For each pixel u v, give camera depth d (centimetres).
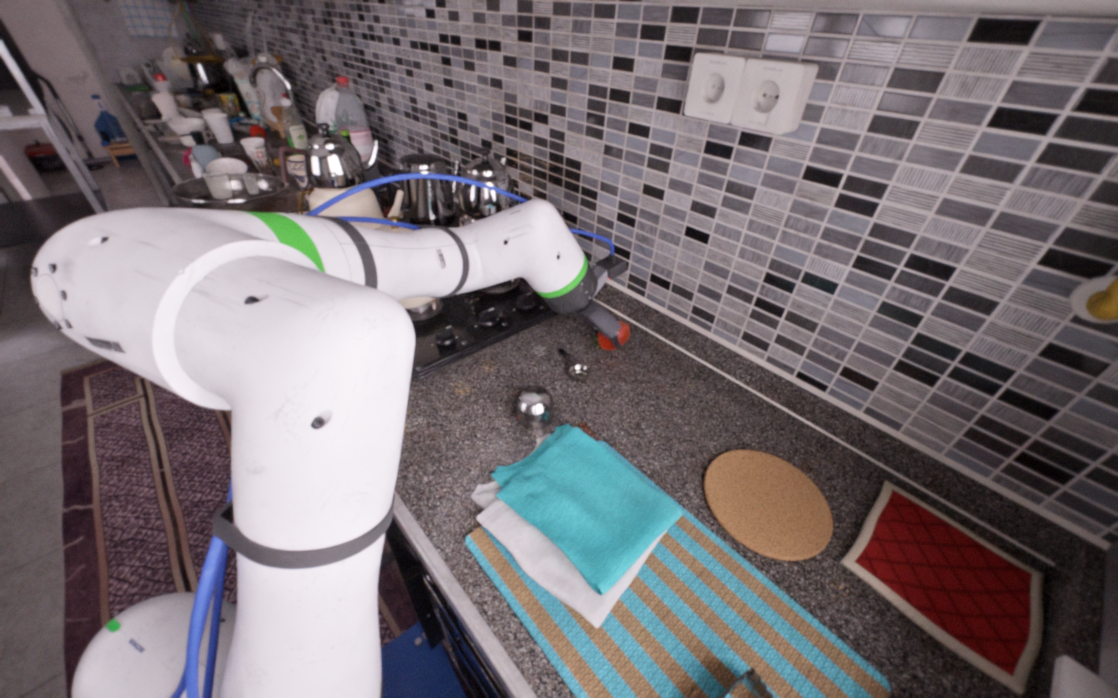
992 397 57.8
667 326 92.8
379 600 132.6
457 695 114.3
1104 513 54.0
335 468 26.2
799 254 68.9
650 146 81.1
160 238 27.9
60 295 28.2
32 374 203.0
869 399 69.6
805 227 66.6
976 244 53.0
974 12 45.1
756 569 55.6
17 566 136.2
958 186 52.2
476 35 104.2
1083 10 32.7
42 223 278.2
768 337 78.5
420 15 117.5
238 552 27.5
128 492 157.2
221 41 285.4
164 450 172.2
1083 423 52.2
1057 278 49.1
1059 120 44.7
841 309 67.4
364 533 29.6
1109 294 43.4
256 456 25.2
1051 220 47.7
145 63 321.8
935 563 57.2
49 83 413.3
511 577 53.5
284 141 209.9
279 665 29.8
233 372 24.6
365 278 45.7
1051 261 48.9
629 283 98.9
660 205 84.5
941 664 48.6
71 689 112.7
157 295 25.3
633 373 85.6
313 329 23.8
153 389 198.1
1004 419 57.7
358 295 25.7
